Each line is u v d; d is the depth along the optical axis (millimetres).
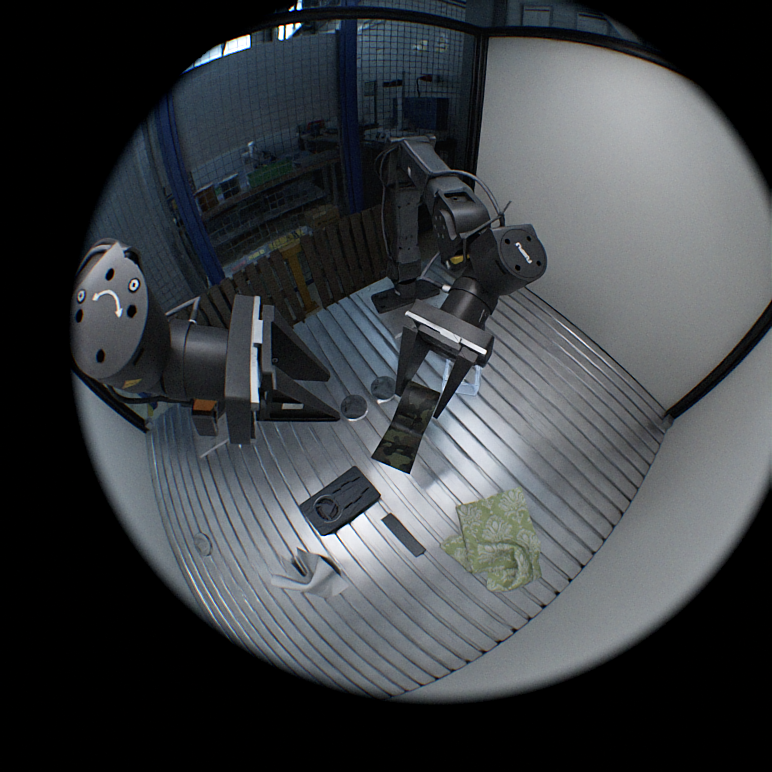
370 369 659
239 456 471
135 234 662
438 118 1642
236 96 656
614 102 312
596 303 661
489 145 648
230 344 149
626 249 510
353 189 1560
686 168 279
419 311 315
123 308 59
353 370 641
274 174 1189
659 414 568
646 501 369
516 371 664
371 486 452
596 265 605
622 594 186
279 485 449
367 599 322
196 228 952
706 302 376
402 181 479
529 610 300
